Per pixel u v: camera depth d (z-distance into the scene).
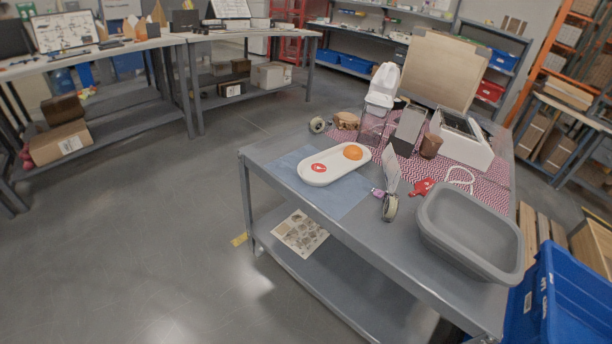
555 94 2.044
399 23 3.185
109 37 1.609
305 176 0.683
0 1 2.167
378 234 0.555
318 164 0.735
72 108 1.569
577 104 1.898
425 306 0.813
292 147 0.806
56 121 1.492
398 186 0.713
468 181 0.796
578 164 1.846
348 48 4.148
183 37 1.389
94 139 1.389
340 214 0.592
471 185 0.763
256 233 1.006
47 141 1.099
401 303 0.821
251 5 4.272
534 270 0.549
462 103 1.107
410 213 0.625
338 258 0.961
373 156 0.829
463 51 0.979
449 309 0.421
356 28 3.606
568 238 1.302
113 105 1.868
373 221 0.586
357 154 0.772
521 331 0.462
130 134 1.503
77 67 2.383
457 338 0.758
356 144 0.833
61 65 0.847
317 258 0.950
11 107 1.322
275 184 0.684
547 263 0.497
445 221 0.607
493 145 1.141
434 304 0.447
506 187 0.783
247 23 2.066
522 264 0.393
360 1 3.264
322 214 0.588
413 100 1.377
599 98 1.786
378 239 0.543
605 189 1.863
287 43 5.092
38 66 0.765
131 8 2.495
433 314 0.787
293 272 0.893
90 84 2.654
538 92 2.201
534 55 2.206
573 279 0.528
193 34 1.515
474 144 0.828
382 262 0.509
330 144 0.855
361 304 0.808
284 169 0.705
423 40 1.087
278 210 1.130
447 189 0.589
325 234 1.053
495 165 0.945
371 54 3.901
